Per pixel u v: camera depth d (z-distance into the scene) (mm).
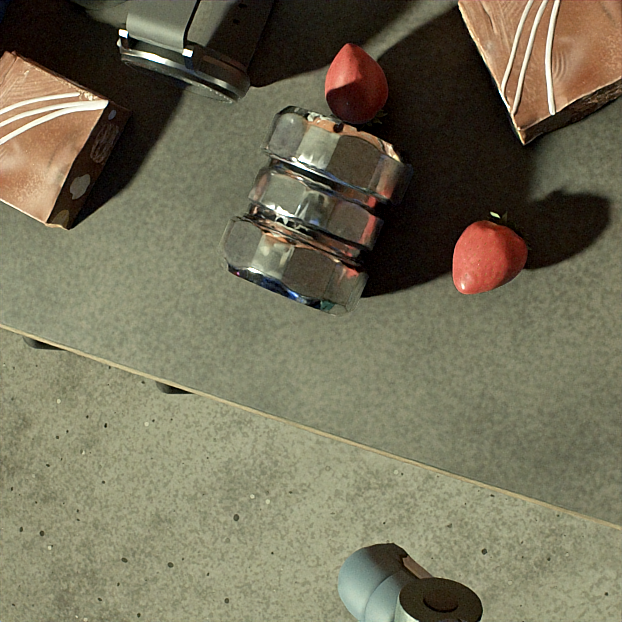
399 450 439
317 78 455
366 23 451
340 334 447
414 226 442
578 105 414
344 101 427
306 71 456
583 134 427
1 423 1491
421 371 438
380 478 1357
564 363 424
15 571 1476
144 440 1437
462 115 439
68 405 1467
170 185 469
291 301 453
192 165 467
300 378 450
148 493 1432
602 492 418
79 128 456
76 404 1464
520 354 429
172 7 404
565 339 425
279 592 1382
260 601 1387
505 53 413
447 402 435
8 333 1495
